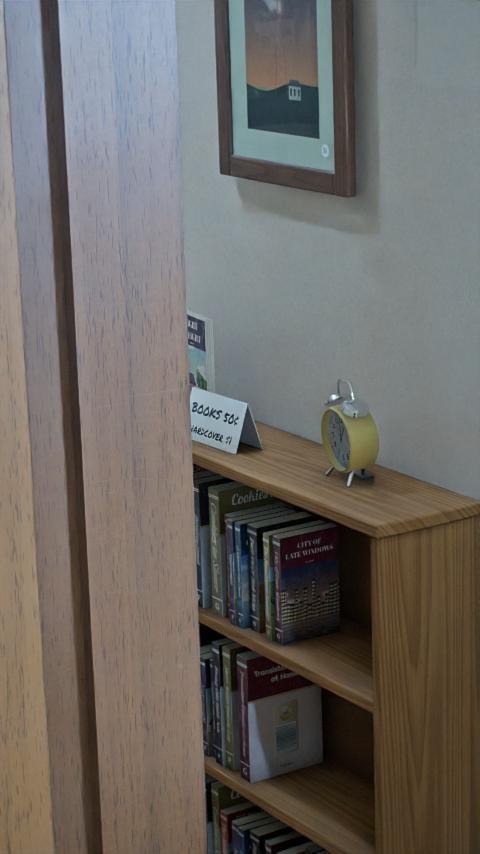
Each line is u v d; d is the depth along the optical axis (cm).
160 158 125.0
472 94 282.5
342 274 315.9
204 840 137.9
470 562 294.6
